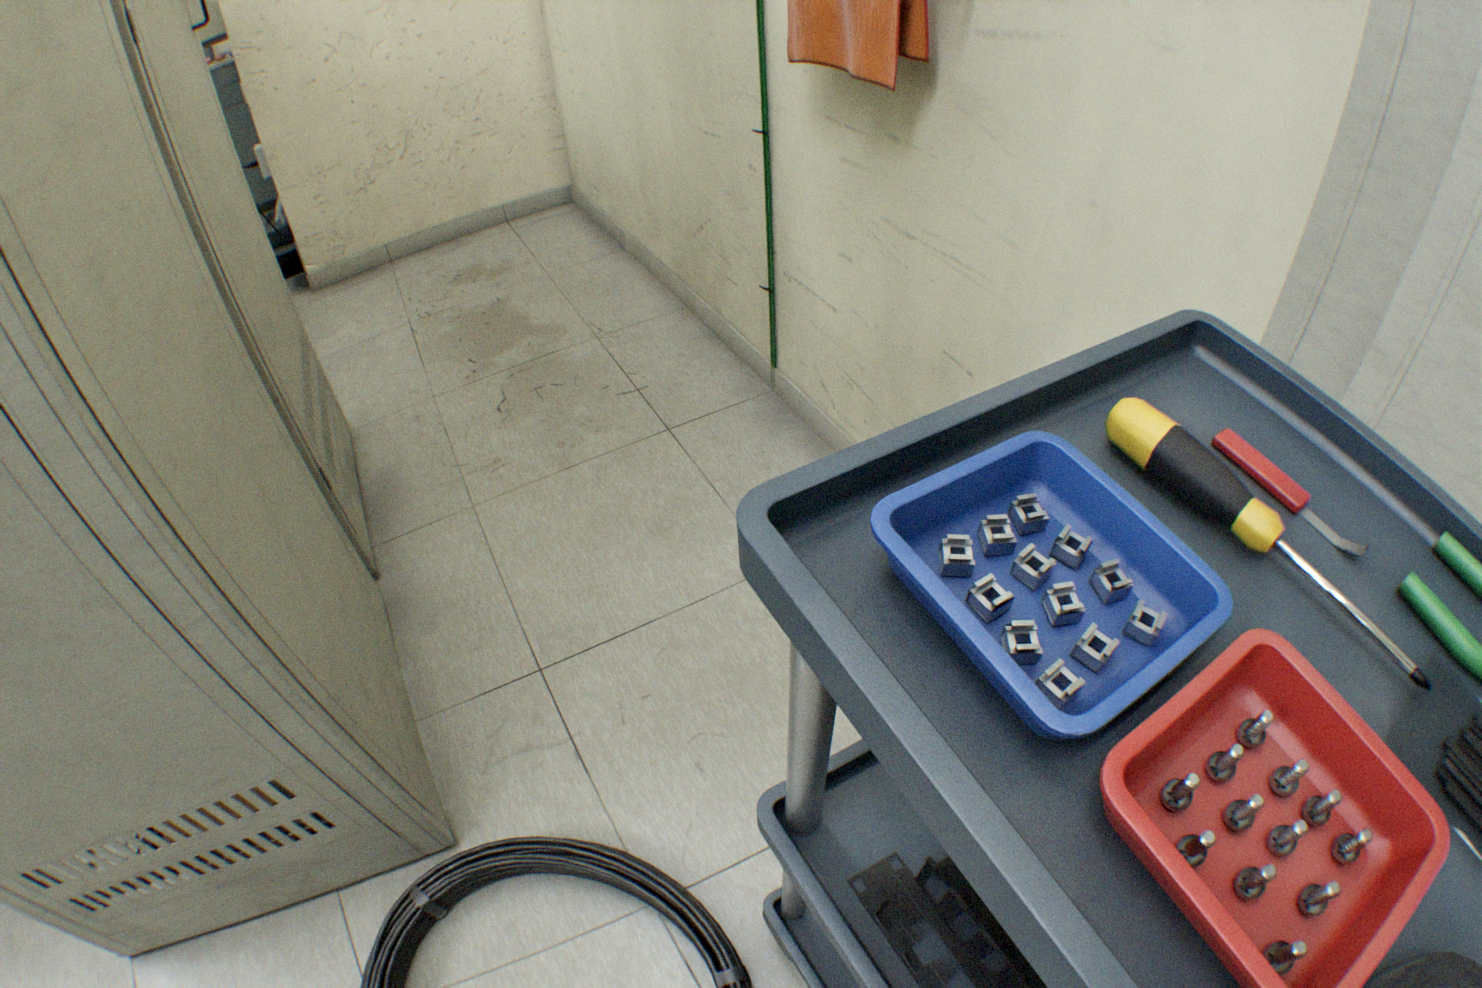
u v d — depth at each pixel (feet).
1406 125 1.030
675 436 5.273
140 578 1.575
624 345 6.142
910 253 3.458
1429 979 0.410
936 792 0.667
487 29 6.666
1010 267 2.879
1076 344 2.720
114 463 1.375
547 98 7.546
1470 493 1.047
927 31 2.463
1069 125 2.248
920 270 3.446
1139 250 2.234
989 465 0.942
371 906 3.013
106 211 1.585
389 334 6.675
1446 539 0.826
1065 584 0.845
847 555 0.964
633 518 4.742
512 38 6.866
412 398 5.871
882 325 3.955
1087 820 0.681
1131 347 1.149
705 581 4.352
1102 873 0.636
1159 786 0.684
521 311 6.706
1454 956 0.412
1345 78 1.261
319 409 4.431
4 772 1.625
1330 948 0.496
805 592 0.838
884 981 1.363
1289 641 0.795
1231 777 0.674
